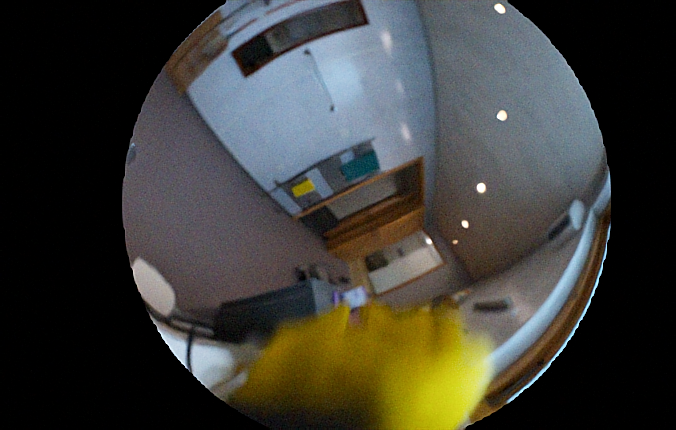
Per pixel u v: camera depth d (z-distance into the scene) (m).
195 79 0.422
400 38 0.803
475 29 0.400
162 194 0.333
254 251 1.003
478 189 1.369
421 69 1.056
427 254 4.539
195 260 0.465
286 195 1.610
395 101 1.256
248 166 1.199
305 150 1.336
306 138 1.257
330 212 3.852
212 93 0.607
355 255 3.036
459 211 1.950
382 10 0.580
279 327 0.347
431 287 2.388
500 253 1.277
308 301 0.392
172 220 0.383
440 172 2.037
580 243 0.161
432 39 0.775
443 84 1.073
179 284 0.297
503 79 0.520
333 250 2.560
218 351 0.082
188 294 0.323
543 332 0.114
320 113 1.141
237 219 0.954
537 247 0.719
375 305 0.086
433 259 4.362
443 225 2.725
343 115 1.222
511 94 0.536
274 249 1.272
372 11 0.580
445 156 1.727
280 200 1.625
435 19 0.567
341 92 1.066
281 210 1.706
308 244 2.013
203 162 0.717
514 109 0.580
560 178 0.427
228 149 0.994
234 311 0.410
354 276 3.285
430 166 2.051
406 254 5.345
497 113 0.736
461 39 0.560
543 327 0.124
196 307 0.329
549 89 0.256
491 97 0.704
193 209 0.561
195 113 0.608
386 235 2.856
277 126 1.076
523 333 0.155
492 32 0.320
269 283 0.987
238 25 0.316
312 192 1.609
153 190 0.265
